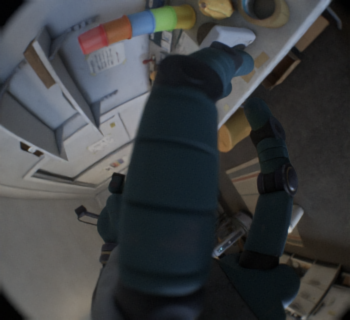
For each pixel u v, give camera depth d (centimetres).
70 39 30.3
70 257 98.2
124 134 156.9
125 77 76.4
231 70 6.7
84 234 157.5
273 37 17.0
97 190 262.7
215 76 5.1
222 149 124.8
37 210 89.7
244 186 194.3
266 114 12.7
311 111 64.6
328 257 73.3
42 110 49.1
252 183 173.0
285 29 13.4
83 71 51.5
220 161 221.6
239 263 9.2
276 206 9.5
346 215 53.7
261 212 10.3
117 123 128.3
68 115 69.3
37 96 39.8
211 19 24.9
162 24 26.6
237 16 19.1
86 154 136.0
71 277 76.4
